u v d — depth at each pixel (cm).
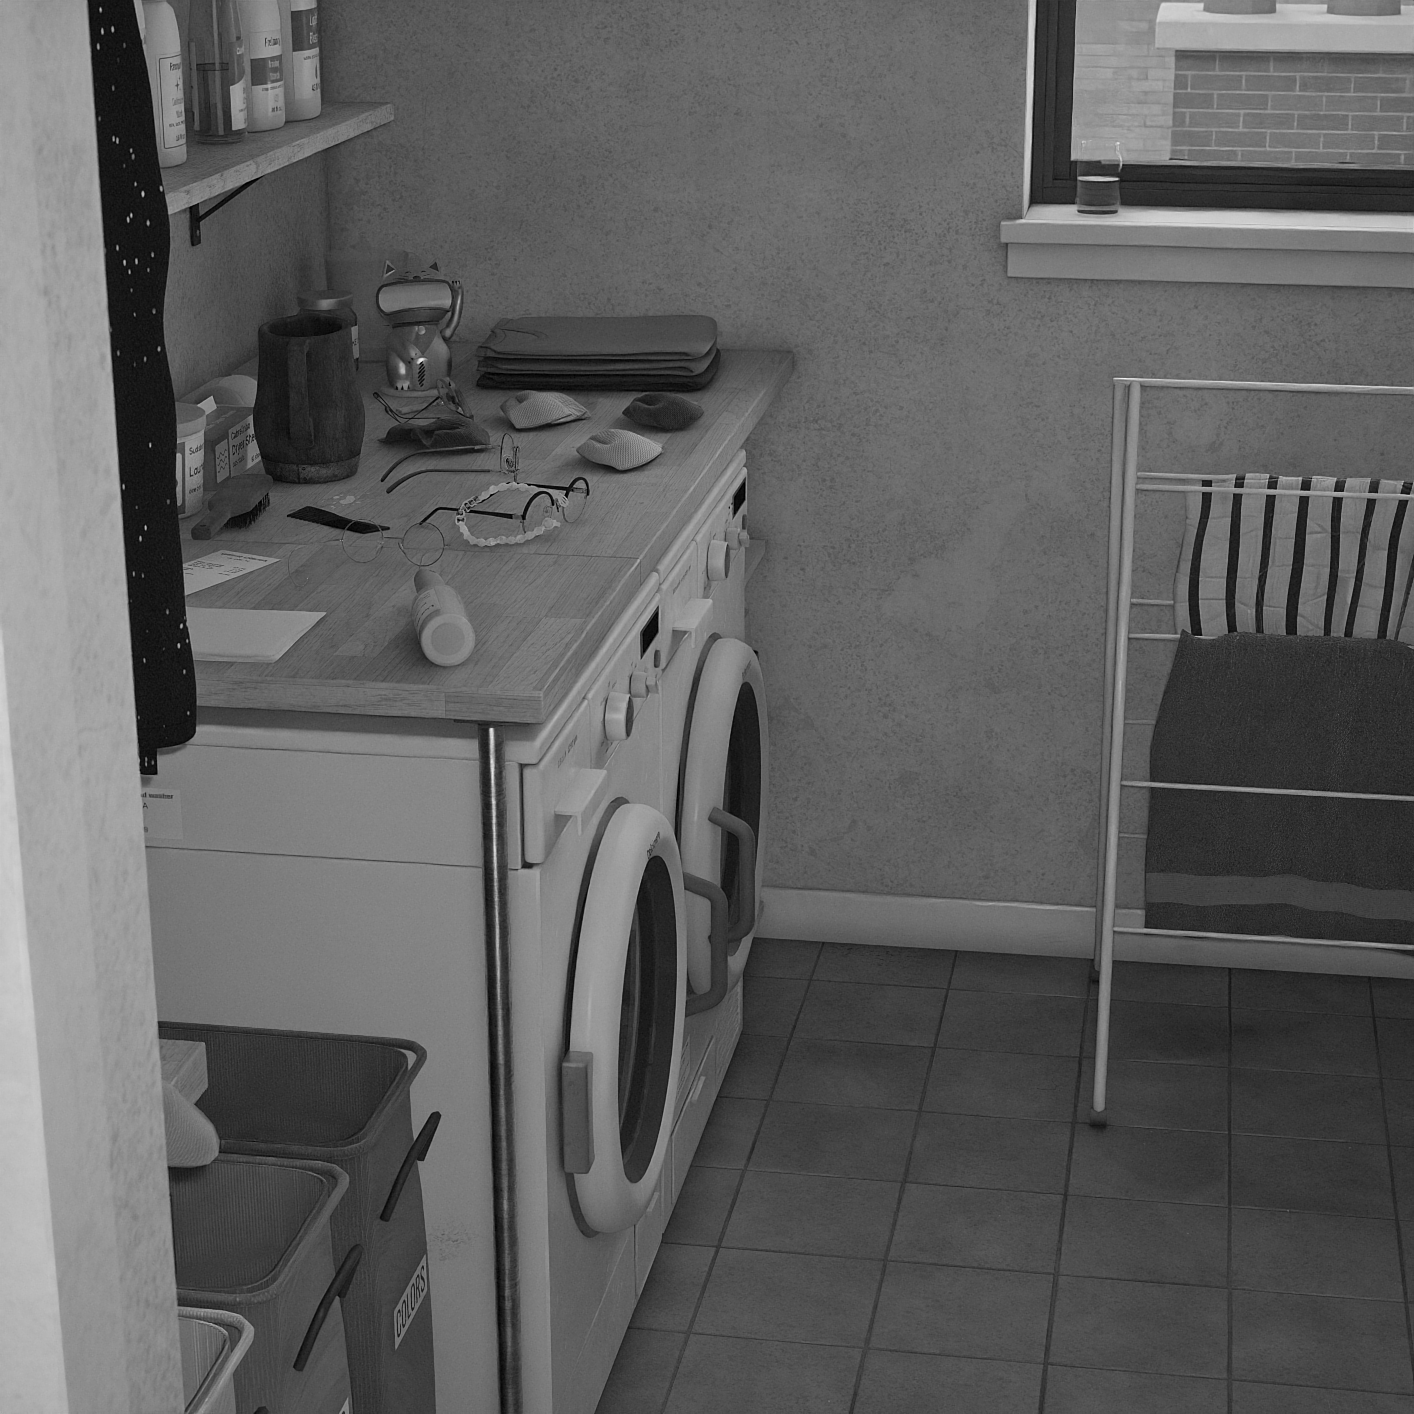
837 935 434.1
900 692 421.0
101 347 105.1
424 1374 272.3
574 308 411.5
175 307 353.2
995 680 417.9
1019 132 392.8
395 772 264.6
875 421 409.0
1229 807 373.3
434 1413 277.0
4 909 100.6
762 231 403.3
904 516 412.6
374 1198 255.6
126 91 193.0
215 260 366.6
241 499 311.8
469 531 312.1
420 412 369.8
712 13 395.0
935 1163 365.6
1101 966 373.4
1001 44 389.6
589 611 282.3
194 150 313.5
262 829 268.8
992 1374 317.5
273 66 328.6
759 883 374.3
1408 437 396.6
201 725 266.8
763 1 393.3
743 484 371.2
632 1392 314.3
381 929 269.9
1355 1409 310.2
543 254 409.8
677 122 400.6
